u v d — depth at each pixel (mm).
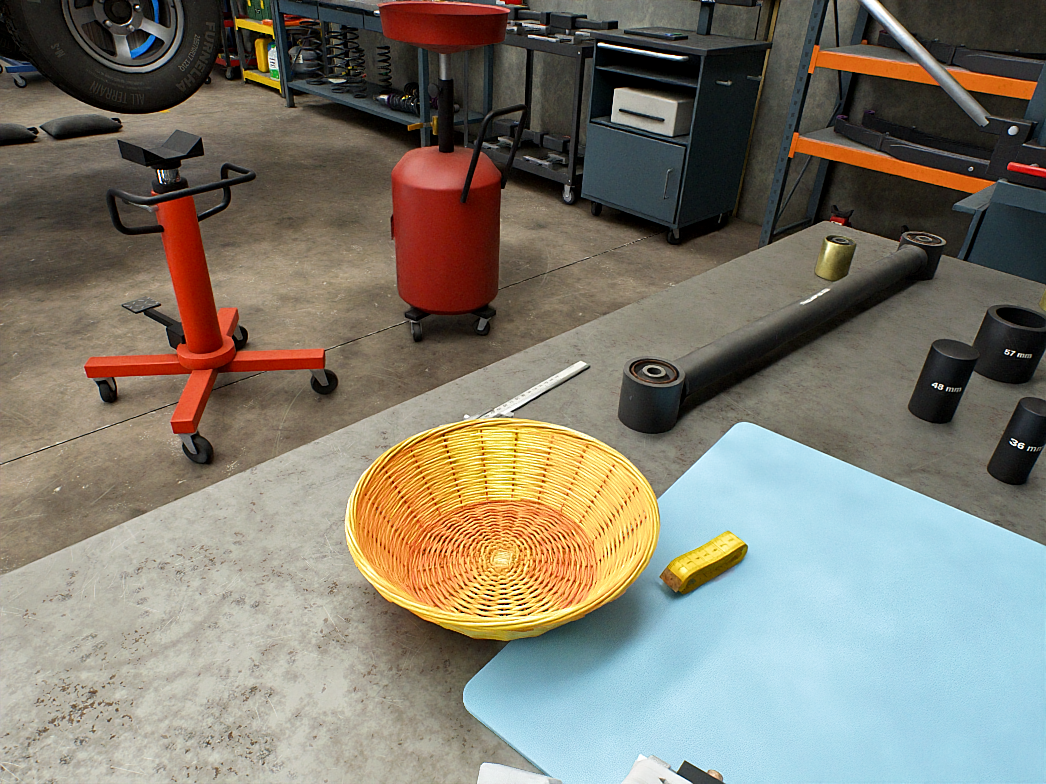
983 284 1187
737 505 687
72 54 2896
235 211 3936
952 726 501
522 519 652
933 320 1062
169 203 2000
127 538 621
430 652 537
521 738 479
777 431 801
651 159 3627
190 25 3157
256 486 685
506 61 5096
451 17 2180
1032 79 2613
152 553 608
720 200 3863
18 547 1808
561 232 3887
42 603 559
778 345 925
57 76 2902
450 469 665
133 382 2464
